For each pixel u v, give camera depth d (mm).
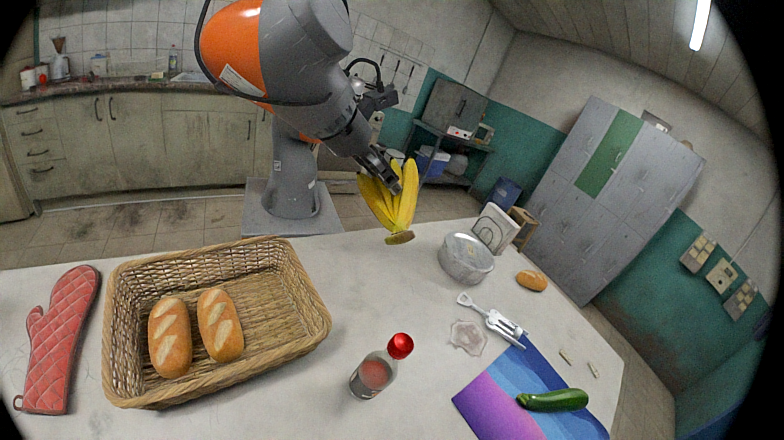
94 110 797
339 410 284
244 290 379
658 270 1532
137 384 191
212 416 221
